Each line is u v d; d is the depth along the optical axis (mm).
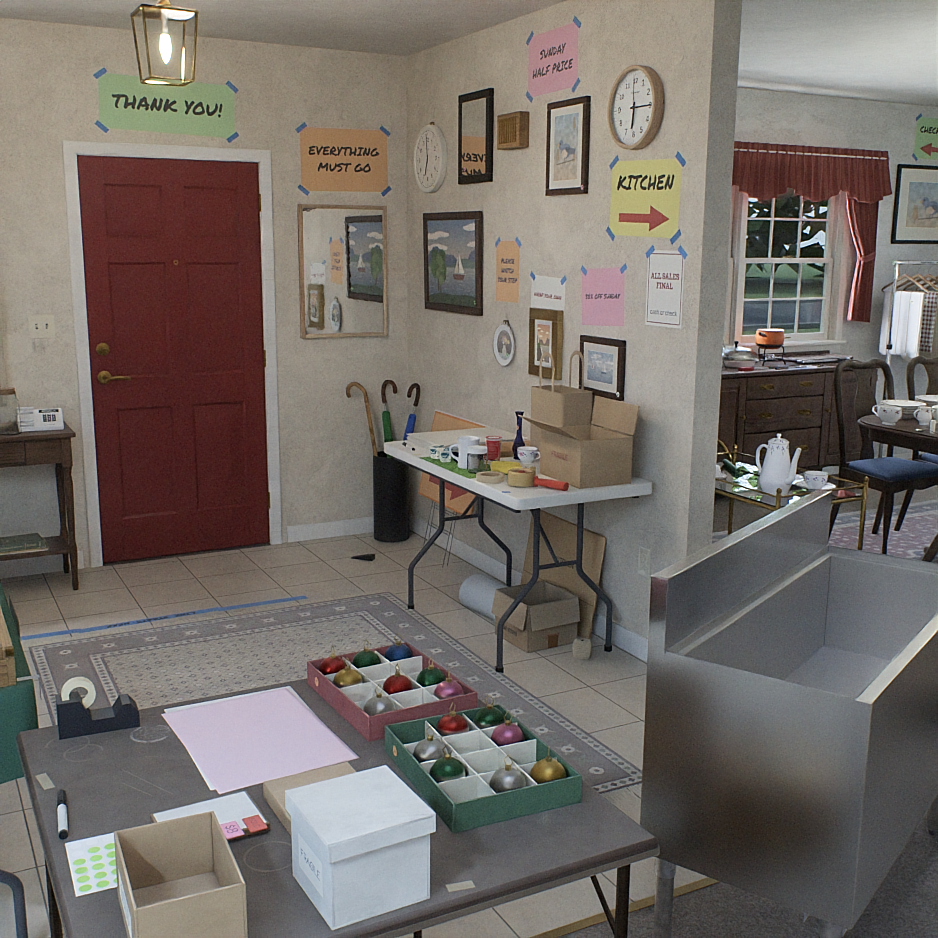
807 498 3044
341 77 5617
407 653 2308
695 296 3854
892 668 2255
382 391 6027
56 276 5149
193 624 4656
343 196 5740
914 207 7716
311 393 5861
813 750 2170
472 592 4821
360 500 6117
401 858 1497
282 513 5911
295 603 4954
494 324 5169
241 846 1662
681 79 3818
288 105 5515
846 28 4911
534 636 4380
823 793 2172
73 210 5118
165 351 5464
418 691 2140
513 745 1907
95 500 5417
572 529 4675
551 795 1772
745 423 6736
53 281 5147
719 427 6645
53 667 4176
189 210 5389
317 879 1492
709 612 2515
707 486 4018
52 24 4943
